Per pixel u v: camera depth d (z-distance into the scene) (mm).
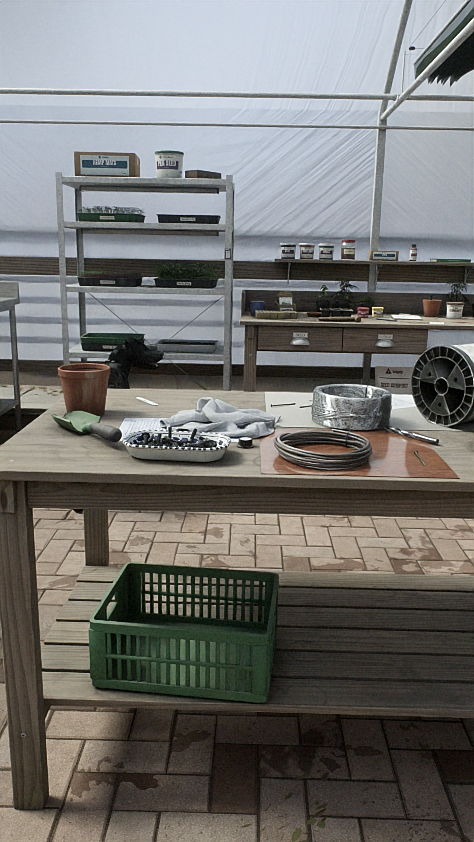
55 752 1675
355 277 4308
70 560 2709
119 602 1698
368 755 1684
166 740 1724
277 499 1326
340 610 1877
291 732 1760
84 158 3796
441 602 1931
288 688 1536
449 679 1581
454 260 4113
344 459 1318
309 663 1631
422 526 3115
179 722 1790
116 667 1585
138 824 1468
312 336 3675
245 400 1925
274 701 1491
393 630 1796
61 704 1490
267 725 1785
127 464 1330
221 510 1334
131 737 1730
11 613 1384
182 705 1484
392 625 1806
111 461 1347
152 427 1609
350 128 4100
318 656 1661
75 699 1487
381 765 1652
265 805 1525
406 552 2840
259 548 2854
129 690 1519
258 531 3026
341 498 1323
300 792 1565
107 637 1486
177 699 1491
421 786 1590
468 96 3682
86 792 1553
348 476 1284
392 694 1522
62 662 1617
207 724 1785
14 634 1396
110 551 2800
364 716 1827
